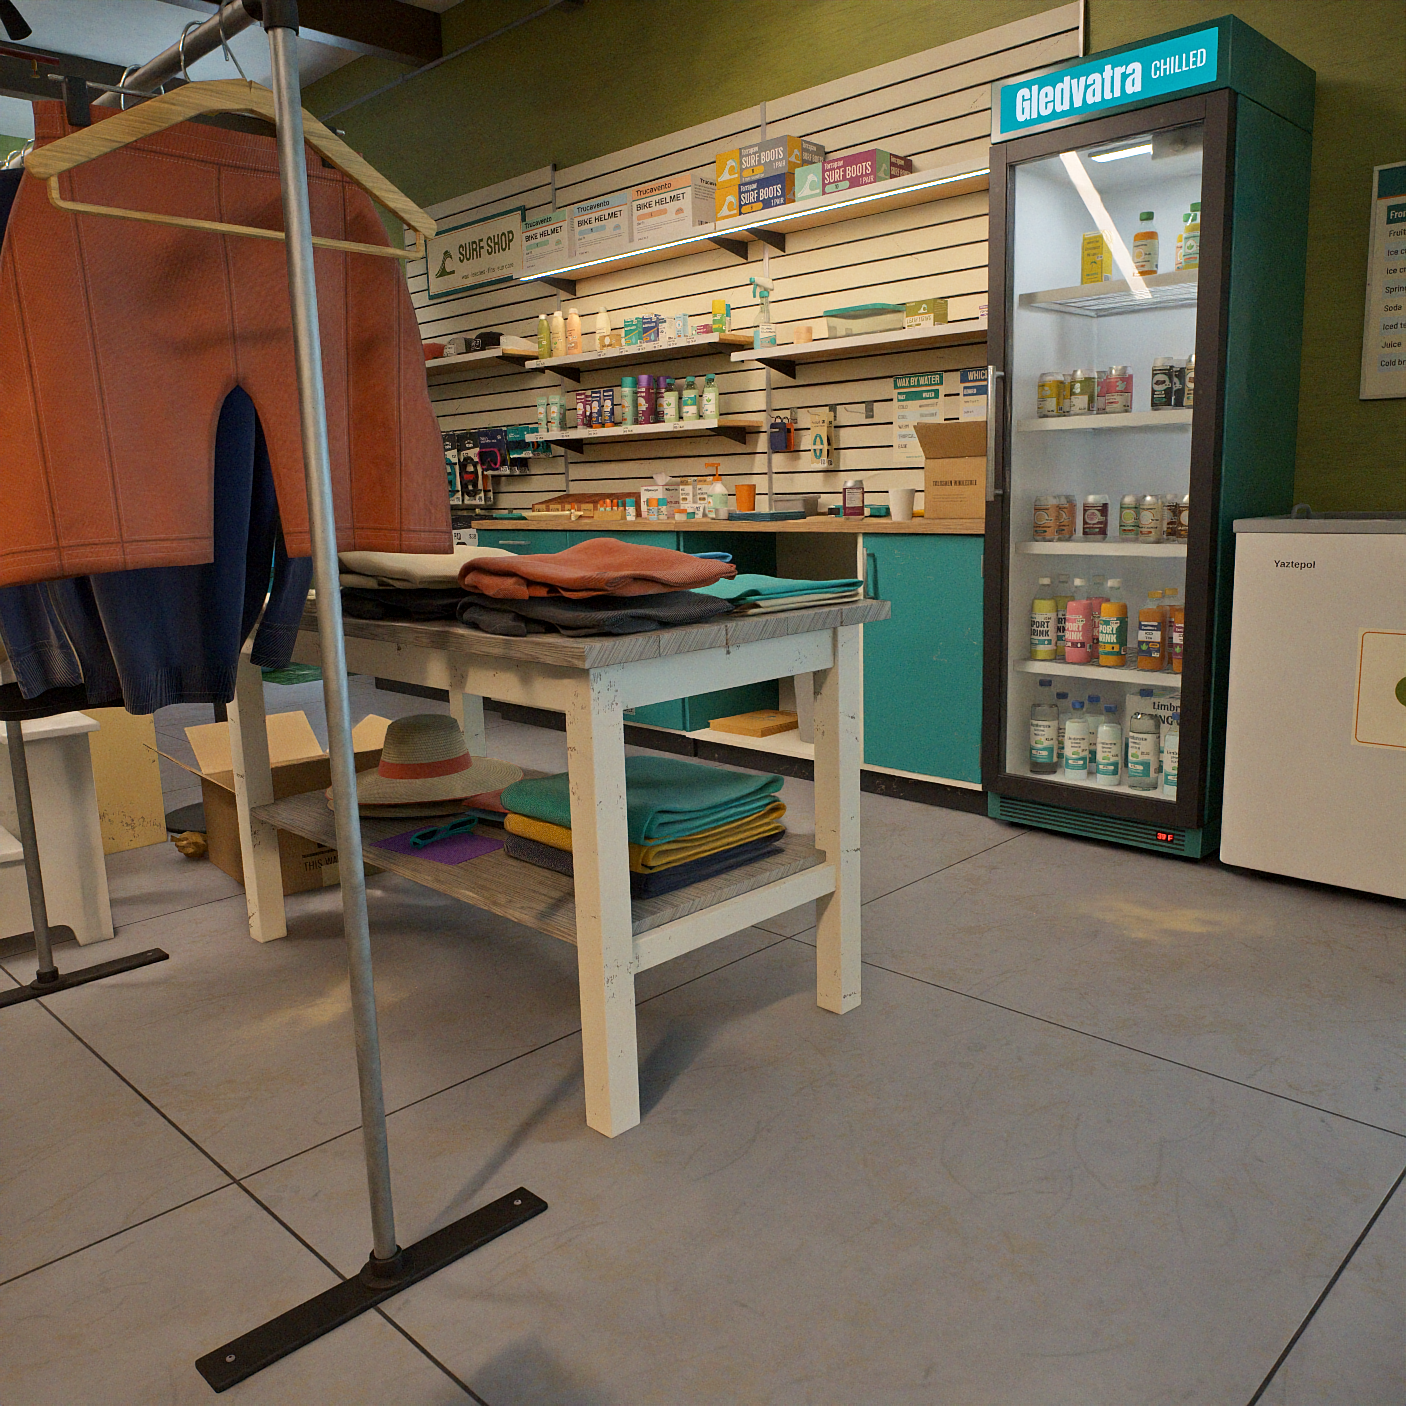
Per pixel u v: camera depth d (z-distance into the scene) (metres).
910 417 3.900
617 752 1.699
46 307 1.236
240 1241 1.549
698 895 1.918
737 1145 1.747
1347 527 2.516
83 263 1.259
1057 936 2.506
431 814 2.408
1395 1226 1.511
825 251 4.046
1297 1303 1.377
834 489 4.169
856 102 3.870
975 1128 1.774
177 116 1.218
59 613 1.506
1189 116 2.616
